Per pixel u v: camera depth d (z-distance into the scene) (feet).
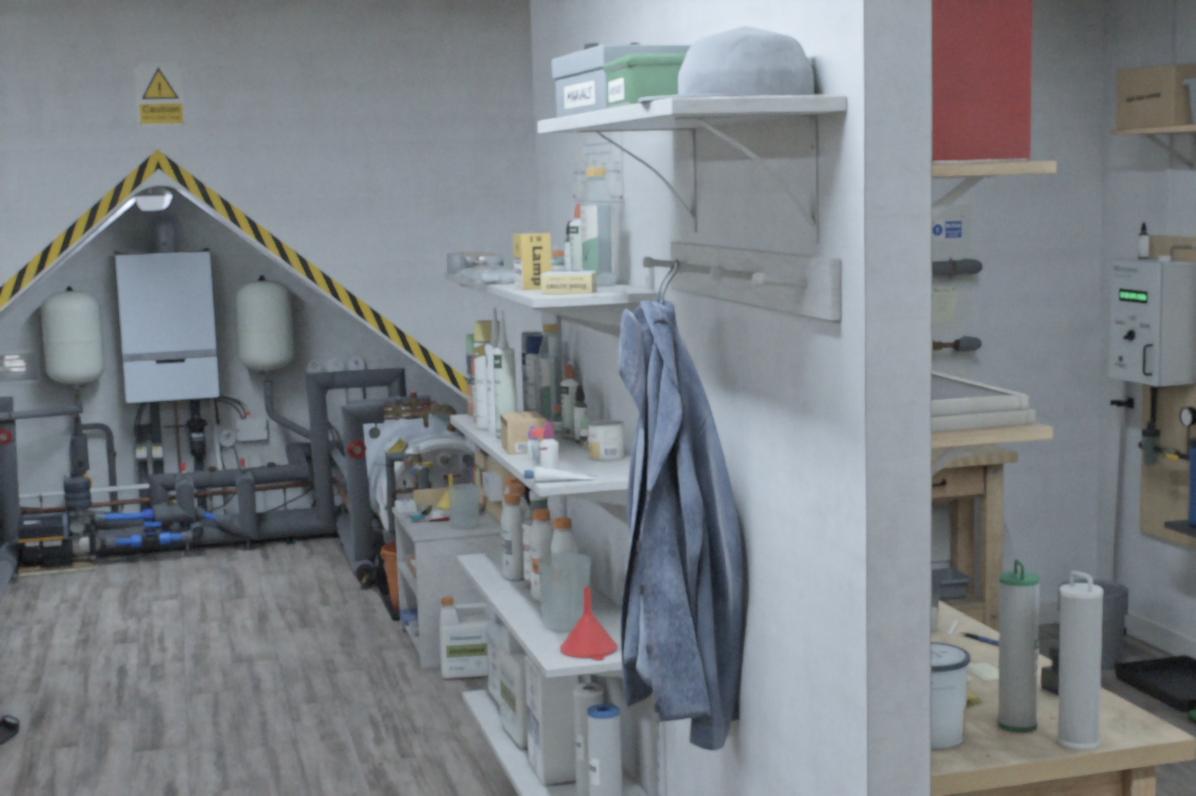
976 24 7.589
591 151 11.563
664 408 8.735
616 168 10.953
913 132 7.141
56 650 20.015
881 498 7.341
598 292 10.141
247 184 16.542
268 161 16.569
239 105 16.415
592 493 10.399
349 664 19.074
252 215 16.598
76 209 16.121
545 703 11.243
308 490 27.216
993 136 7.691
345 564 24.073
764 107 7.112
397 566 20.922
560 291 10.049
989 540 18.365
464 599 18.806
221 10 16.243
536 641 10.767
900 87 7.095
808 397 7.904
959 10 7.555
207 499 26.891
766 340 8.414
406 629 19.866
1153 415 18.325
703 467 8.934
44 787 15.427
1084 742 8.020
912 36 7.078
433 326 17.271
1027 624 8.215
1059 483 19.648
